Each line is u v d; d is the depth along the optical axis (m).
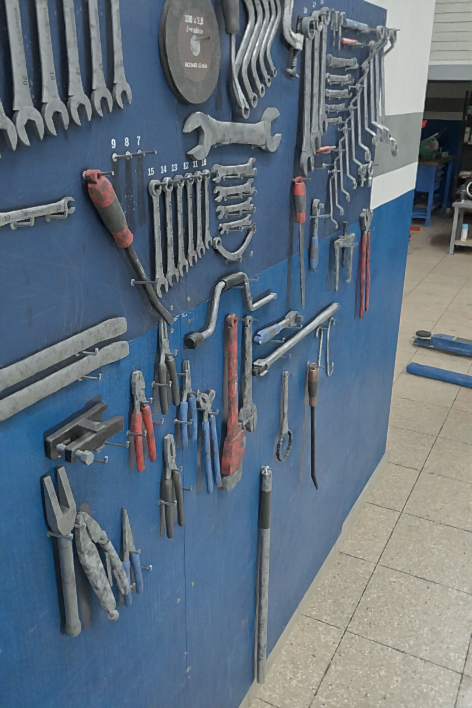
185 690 1.570
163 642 1.417
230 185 1.314
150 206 1.080
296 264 1.714
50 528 0.998
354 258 2.174
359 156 2.024
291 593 2.224
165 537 1.337
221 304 1.373
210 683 1.707
